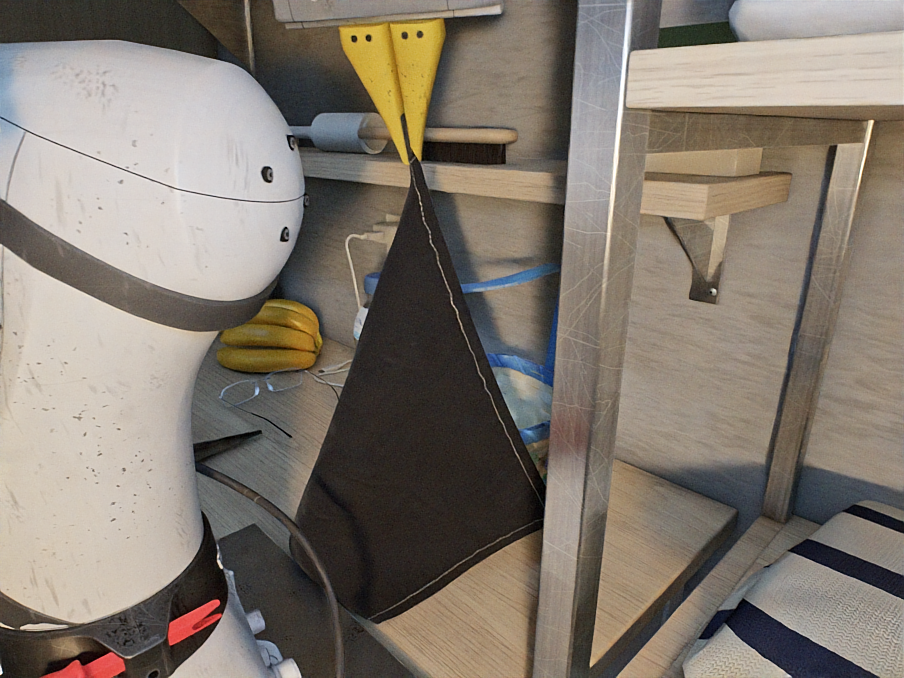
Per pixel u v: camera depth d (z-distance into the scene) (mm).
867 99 160
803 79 169
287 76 1016
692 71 190
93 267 210
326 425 788
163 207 204
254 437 757
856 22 171
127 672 277
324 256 1063
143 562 290
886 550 370
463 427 482
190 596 310
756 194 468
